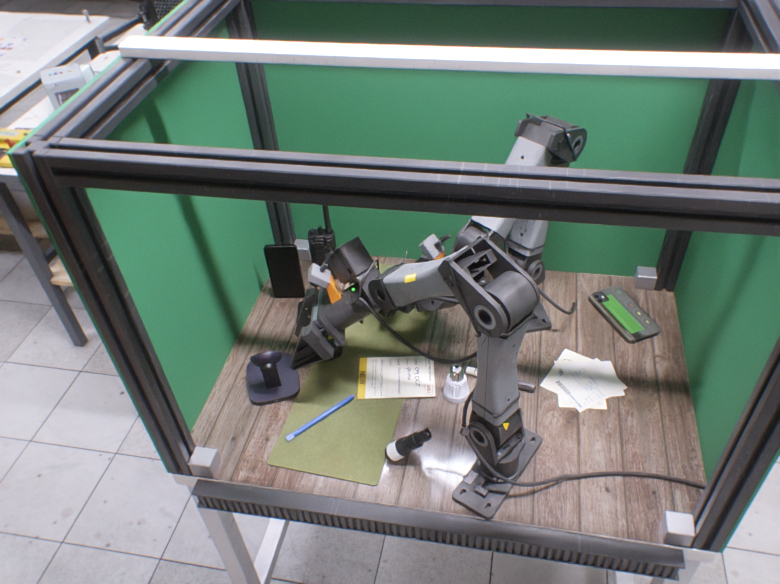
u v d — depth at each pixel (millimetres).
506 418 1037
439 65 849
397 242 1550
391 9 1193
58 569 1852
